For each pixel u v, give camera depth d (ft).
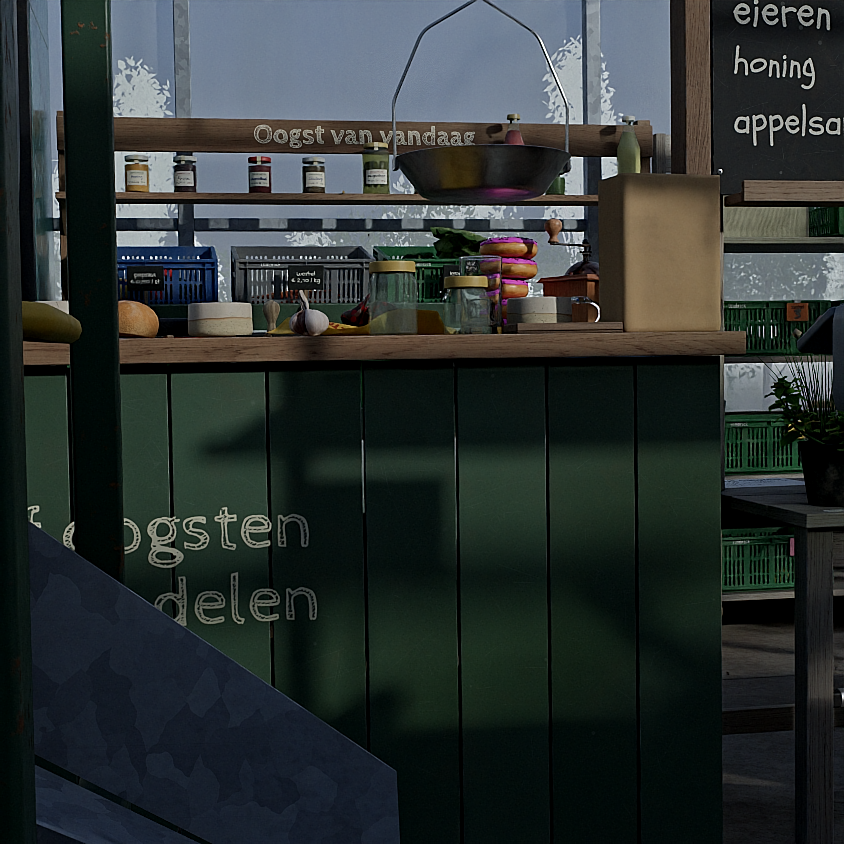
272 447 6.383
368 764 2.554
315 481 6.425
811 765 6.932
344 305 12.762
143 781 2.556
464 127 13.797
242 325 7.149
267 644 6.415
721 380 8.013
